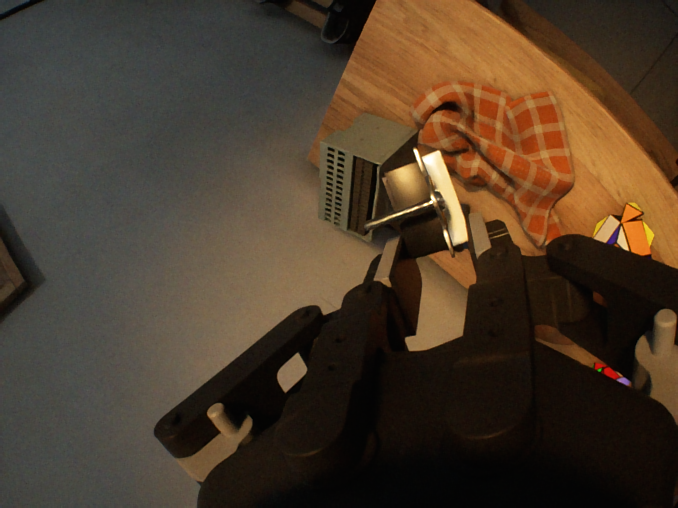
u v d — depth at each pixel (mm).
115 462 290
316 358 75
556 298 82
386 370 72
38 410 281
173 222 461
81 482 262
